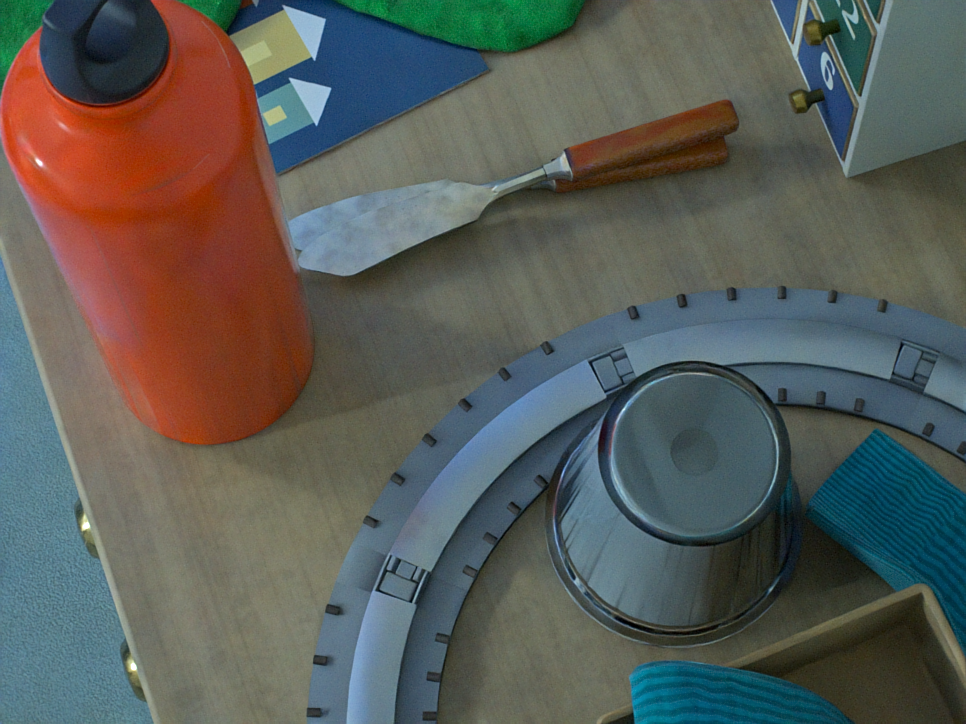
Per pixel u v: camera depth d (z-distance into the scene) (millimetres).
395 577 839
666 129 890
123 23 663
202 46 695
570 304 885
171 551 854
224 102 691
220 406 832
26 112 689
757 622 840
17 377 1717
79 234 701
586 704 831
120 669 1638
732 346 868
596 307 884
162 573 851
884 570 816
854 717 824
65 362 881
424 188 899
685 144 891
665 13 928
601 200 900
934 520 848
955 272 887
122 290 735
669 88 917
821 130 909
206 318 762
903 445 863
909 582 809
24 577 1663
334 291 889
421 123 913
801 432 865
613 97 916
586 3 931
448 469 853
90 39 663
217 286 746
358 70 920
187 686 836
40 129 686
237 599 847
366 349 880
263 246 754
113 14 663
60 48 643
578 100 915
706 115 891
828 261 889
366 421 870
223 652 840
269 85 918
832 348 867
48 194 689
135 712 1627
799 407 869
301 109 914
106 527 857
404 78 918
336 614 838
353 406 872
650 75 919
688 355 867
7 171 909
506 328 882
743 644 837
